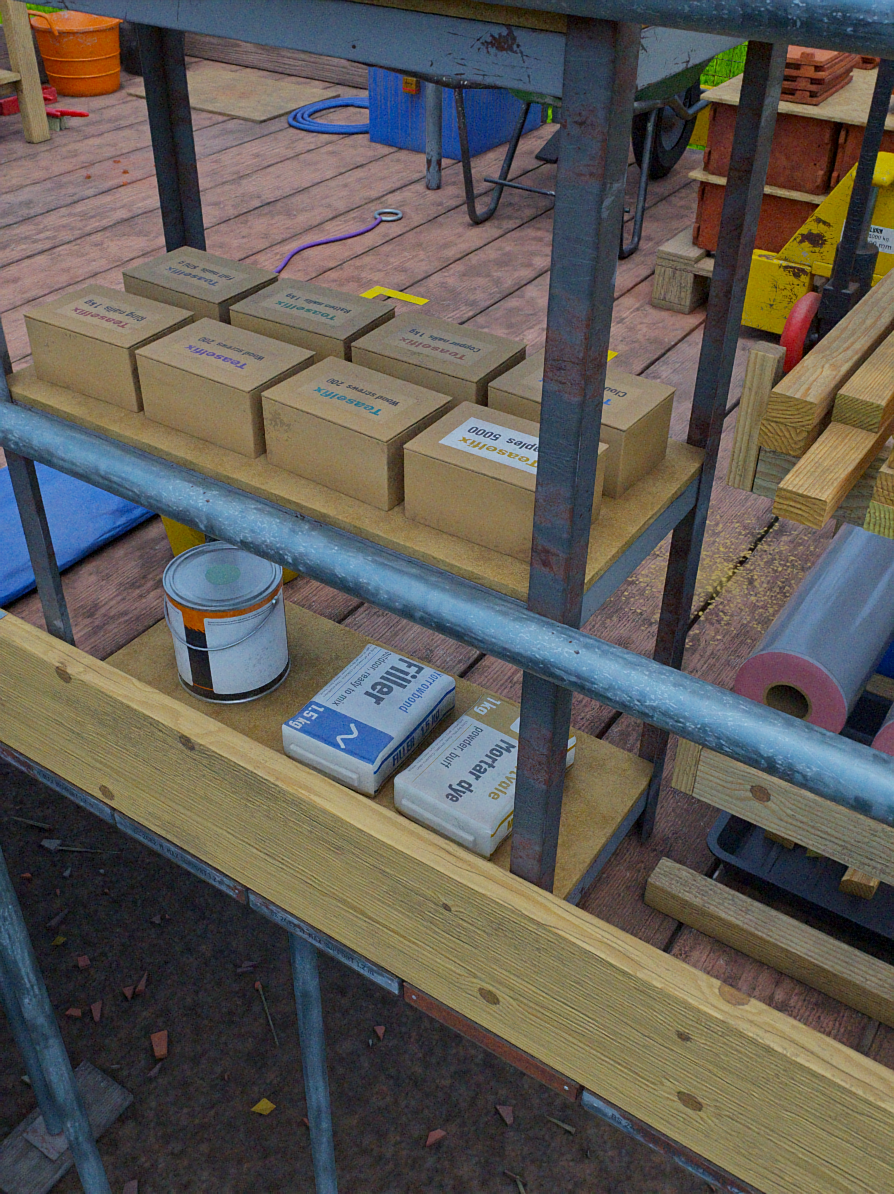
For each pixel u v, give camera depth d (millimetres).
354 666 1495
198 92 4409
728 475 1030
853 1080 999
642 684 917
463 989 1268
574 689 954
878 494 835
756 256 2613
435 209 3430
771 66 936
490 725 1411
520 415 1121
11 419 1241
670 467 1152
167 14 892
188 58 4893
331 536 1067
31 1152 3671
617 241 805
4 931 1895
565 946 1123
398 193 3541
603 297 818
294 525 1080
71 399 1250
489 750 1377
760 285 2638
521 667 977
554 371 852
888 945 1351
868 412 914
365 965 1365
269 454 1141
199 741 1322
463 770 1350
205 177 3640
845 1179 1061
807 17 606
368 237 3238
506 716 1424
